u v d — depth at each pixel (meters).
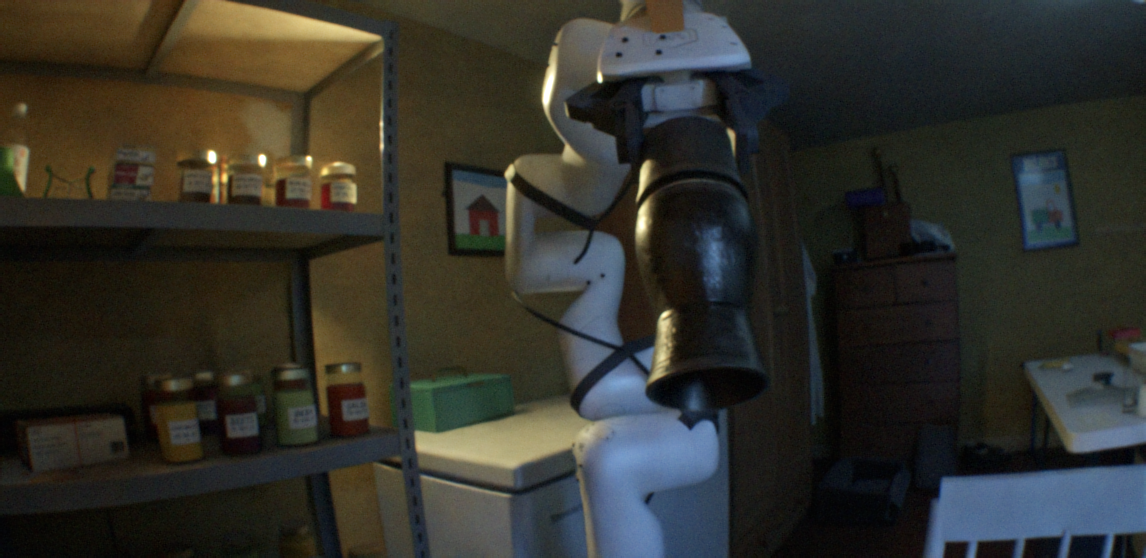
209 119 1.187
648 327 2.064
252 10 0.924
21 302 0.799
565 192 0.763
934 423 2.709
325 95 1.451
